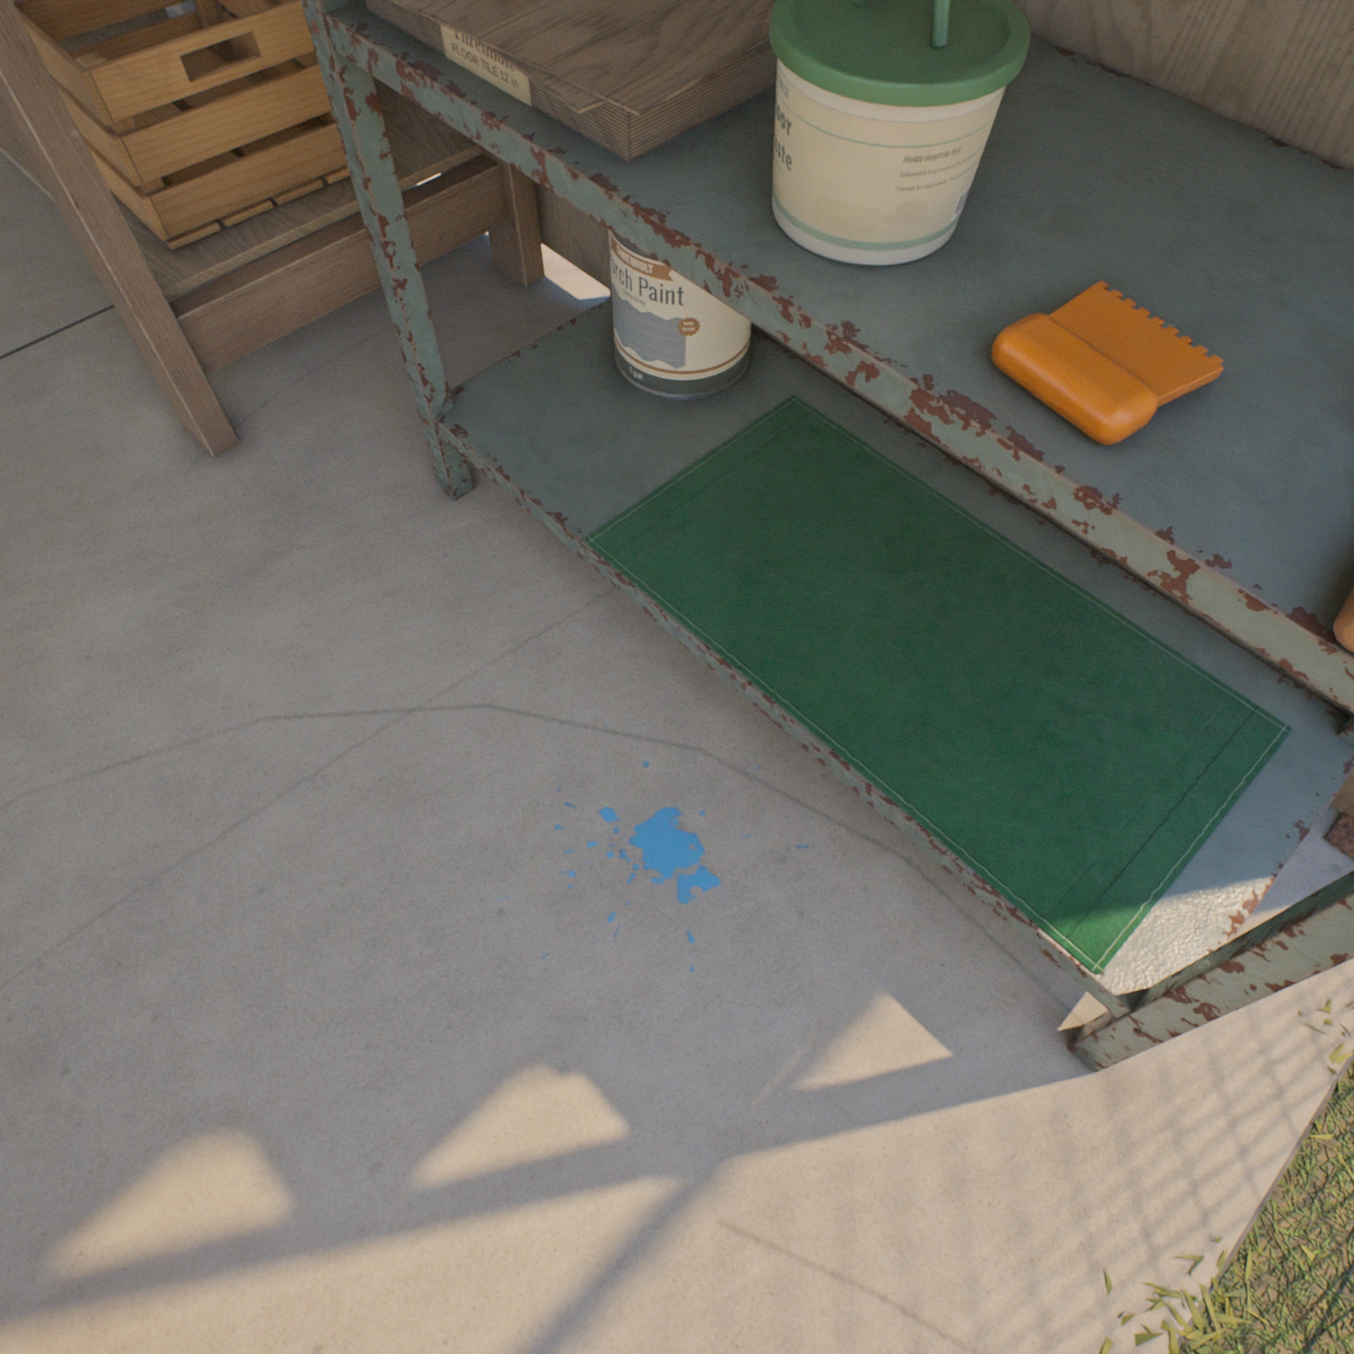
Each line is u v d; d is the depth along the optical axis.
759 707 0.922
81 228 0.991
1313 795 0.857
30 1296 0.757
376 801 0.991
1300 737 0.890
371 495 1.221
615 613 1.126
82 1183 0.800
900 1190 0.806
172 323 1.099
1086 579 0.987
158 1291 0.760
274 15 1.071
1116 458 0.495
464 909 0.931
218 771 1.007
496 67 0.675
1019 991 0.896
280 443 1.268
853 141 0.515
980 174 0.636
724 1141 0.824
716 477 1.055
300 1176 0.805
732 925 0.926
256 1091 0.840
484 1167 0.810
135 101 1.033
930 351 0.539
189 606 1.122
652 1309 0.758
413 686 1.067
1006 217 0.610
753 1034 0.872
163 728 1.034
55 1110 0.829
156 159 1.084
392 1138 0.821
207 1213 0.789
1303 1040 0.876
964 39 0.510
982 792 0.852
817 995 0.892
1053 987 0.899
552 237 1.417
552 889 0.943
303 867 0.951
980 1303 0.763
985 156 0.648
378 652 1.091
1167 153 0.654
